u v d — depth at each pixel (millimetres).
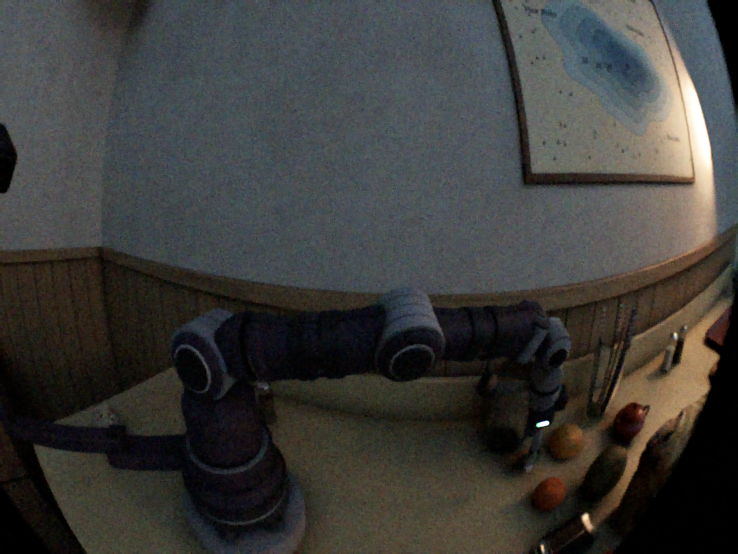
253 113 583
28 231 473
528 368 296
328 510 231
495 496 189
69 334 600
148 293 694
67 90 631
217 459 168
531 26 383
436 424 389
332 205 514
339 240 506
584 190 349
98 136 825
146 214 712
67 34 565
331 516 220
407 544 161
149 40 785
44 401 363
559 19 356
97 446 131
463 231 434
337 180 512
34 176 507
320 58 535
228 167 600
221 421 178
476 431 340
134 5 897
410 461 312
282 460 232
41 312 483
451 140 446
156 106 722
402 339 166
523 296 370
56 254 594
